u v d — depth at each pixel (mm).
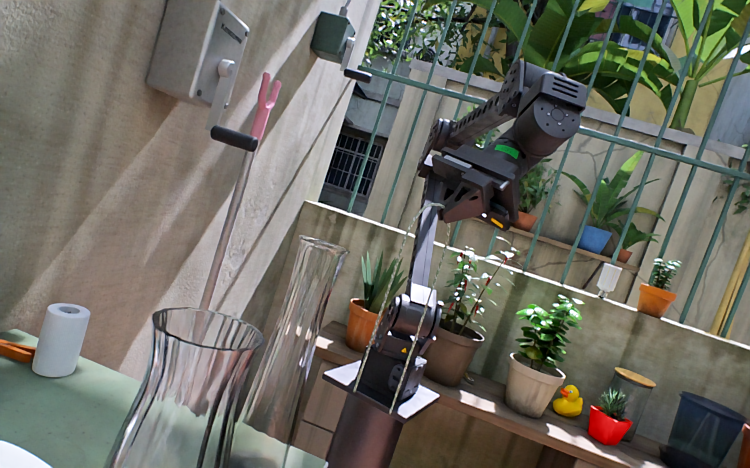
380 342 892
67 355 563
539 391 1292
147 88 753
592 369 1501
